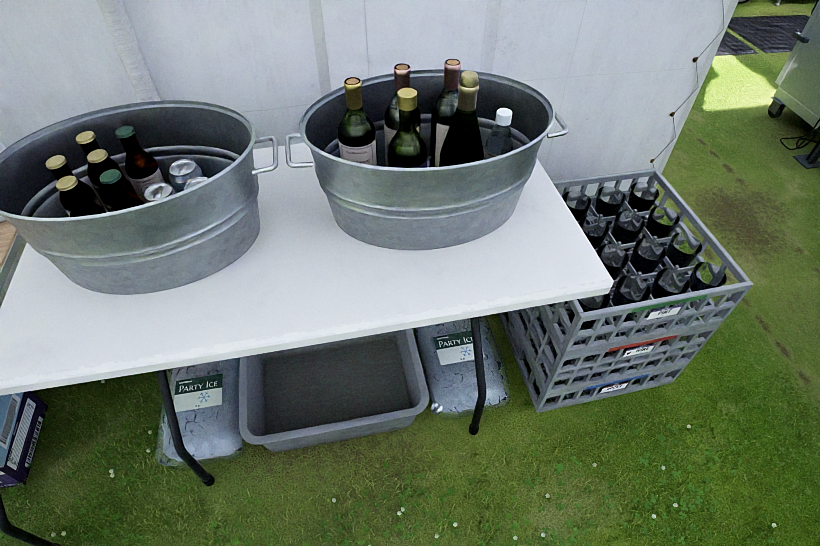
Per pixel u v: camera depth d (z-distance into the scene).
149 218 0.797
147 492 1.415
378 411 1.588
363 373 1.679
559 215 1.087
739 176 2.398
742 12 3.837
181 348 0.862
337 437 1.488
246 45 1.221
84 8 1.078
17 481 1.390
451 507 1.396
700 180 2.367
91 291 0.947
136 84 1.167
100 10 1.088
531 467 1.470
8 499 1.388
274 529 1.347
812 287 1.925
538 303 0.958
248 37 1.207
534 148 0.917
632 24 1.386
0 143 1.050
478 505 1.399
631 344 1.351
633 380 1.557
